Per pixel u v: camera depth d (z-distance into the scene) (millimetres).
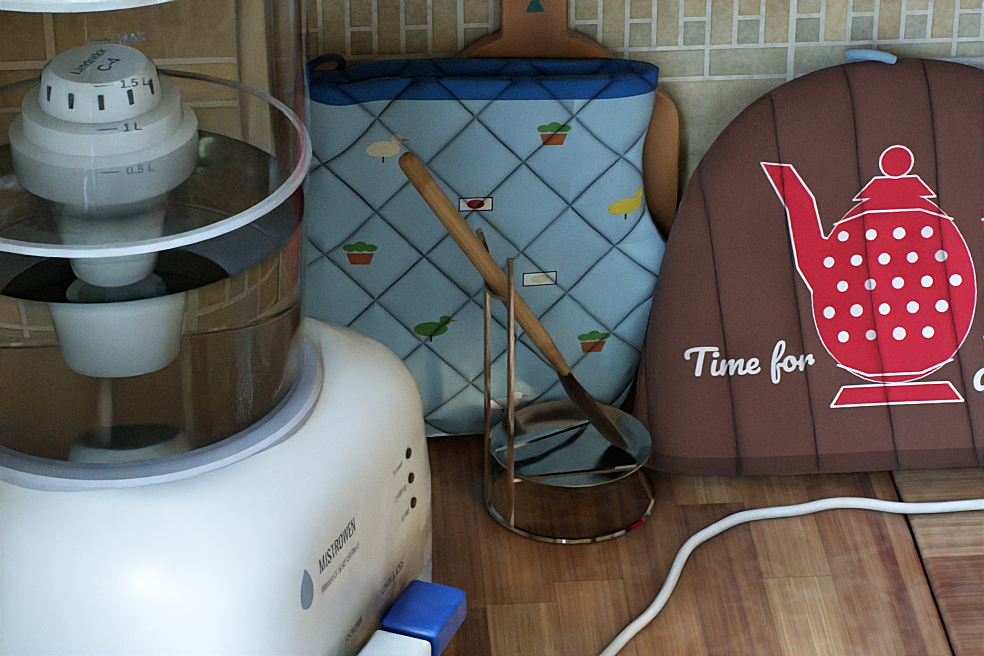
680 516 1724
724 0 1720
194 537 1151
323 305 1721
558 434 1755
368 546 1235
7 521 1167
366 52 1721
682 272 1721
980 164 1729
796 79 1718
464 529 1712
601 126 1688
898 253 1744
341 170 1682
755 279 1724
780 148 1712
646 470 1769
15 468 1174
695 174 1722
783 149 1712
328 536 1194
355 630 1234
